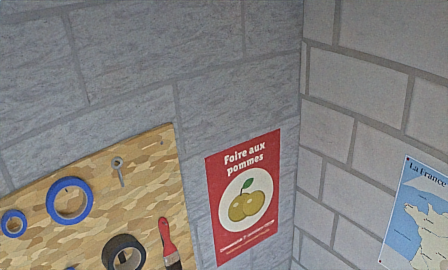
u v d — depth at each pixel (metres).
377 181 1.060
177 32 0.750
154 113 0.850
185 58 0.807
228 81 0.927
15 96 0.611
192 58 0.818
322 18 0.884
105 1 0.611
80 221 0.823
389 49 0.786
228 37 0.839
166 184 0.977
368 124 0.977
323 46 0.942
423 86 0.771
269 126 1.123
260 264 1.535
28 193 0.731
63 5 0.571
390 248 1.141
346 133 1.058
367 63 0.863
